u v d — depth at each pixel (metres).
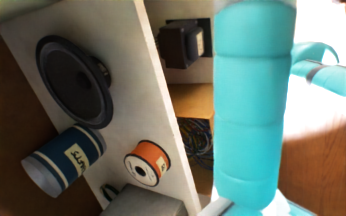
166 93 0.356
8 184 0.556
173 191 0.479
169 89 0.769
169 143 0.400
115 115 0.445
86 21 0.350
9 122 0.549
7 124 0.546
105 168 0.604
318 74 0.083
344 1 0.491
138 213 0.481
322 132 0.737
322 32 0.599
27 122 0.582
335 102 0.071
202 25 0.636
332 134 0.723
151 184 0.420
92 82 0.358
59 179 0.437
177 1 0.640
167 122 0.373
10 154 0.555
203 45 0.636
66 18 0.371
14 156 0.563
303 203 0.932
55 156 0.445
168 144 0.403
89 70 0.309
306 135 0.771
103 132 0.507
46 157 0.438
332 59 0.103
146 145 0.421
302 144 0.796
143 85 0.357
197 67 0.719
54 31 0.407
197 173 0.800
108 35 0.341
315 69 0.088
